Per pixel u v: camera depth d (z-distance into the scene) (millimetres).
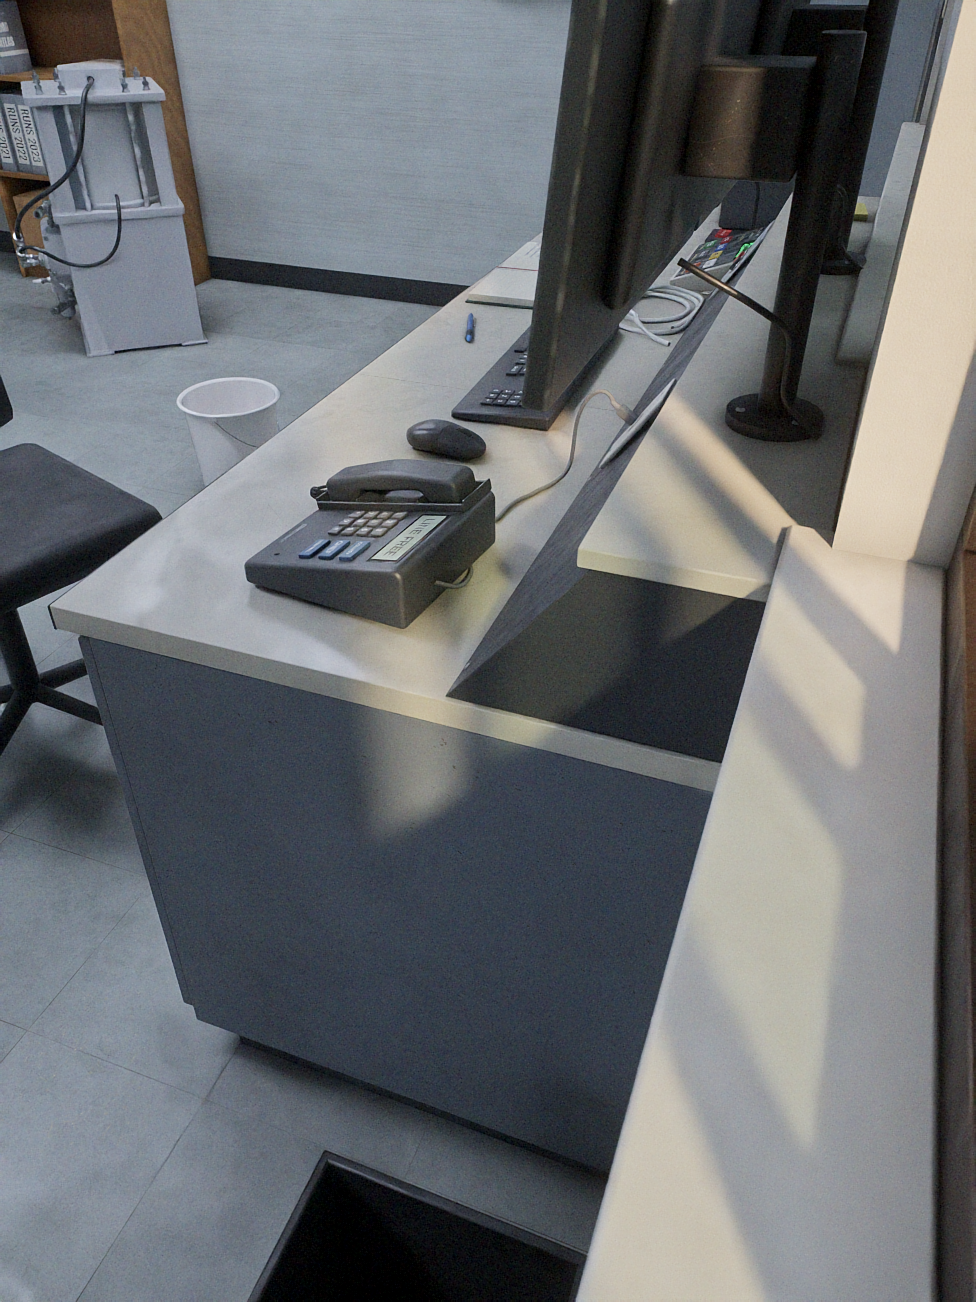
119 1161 1336
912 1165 380
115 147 3475
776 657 639
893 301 643
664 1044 420
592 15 589
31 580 1621
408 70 3795
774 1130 390
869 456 702
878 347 706
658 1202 369
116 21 3785
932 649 645
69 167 3406
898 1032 424
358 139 4005
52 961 1590
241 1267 1232
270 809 1097
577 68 607
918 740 574
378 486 1094
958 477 688
